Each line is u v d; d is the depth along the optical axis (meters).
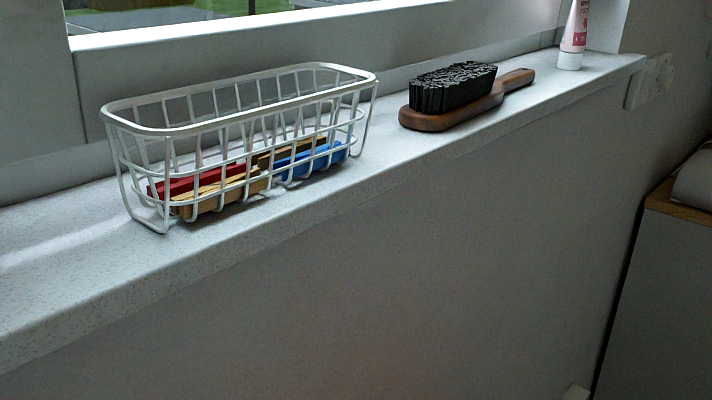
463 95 0.578
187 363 0.419
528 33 0.795
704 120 1.622
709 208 1.250
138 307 0.328
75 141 0.369
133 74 0.385
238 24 0.450
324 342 0.544
